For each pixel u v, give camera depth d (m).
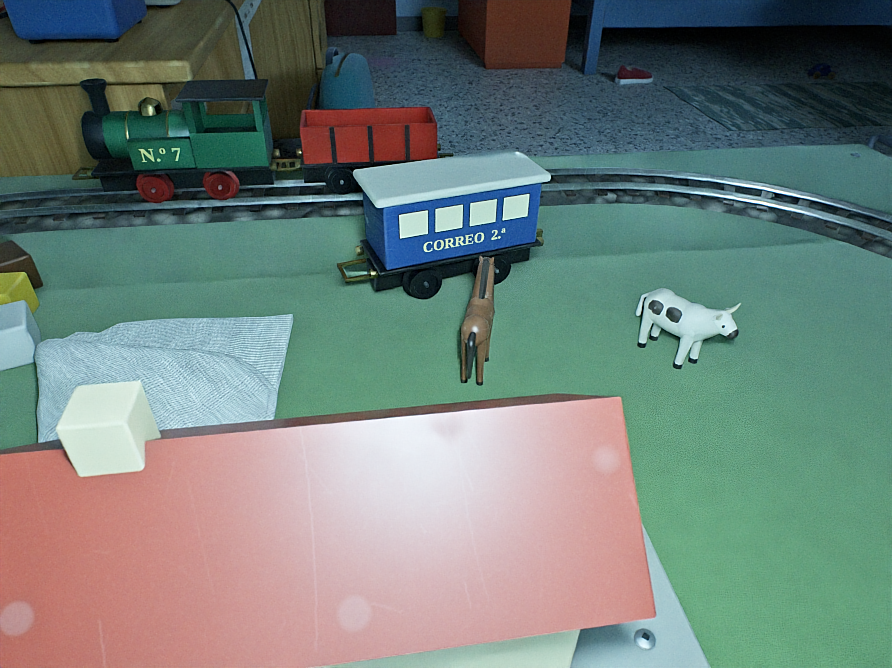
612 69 3.090
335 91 1.523
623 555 0.167
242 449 0.162
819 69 3.001
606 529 0.168
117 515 0.155
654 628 0.233
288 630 0.154
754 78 3.003
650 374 0.370
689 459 0.317
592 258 0.481
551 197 0.561
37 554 0.151
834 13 3.030
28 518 0.153
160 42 0.651
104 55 0.603
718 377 0.369
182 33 0.688
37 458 0.156
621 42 3.594
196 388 0.330
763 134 2.347
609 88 2.814
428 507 0.164
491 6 2.870
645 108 2.582
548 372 0.370
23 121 0.614
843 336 0.405
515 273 0.461
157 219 0.513
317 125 0.539
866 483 0.306
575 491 0.170
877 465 0.316
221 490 0.160
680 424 0.337
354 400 0.347
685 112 2.548
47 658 0.147
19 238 0.489
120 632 0.150
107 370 0.321
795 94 2.775
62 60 0.584
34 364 0.367
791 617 0.250
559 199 0.560
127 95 0.614
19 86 0.589
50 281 0.440
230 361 0.343
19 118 0.612
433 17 3.529
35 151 0.632
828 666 0.235
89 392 0.157
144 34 0.680
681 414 0.343
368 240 0.423
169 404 0.320
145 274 0.450
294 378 0.361
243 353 0.366
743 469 0.312
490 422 0.171
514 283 0.449
